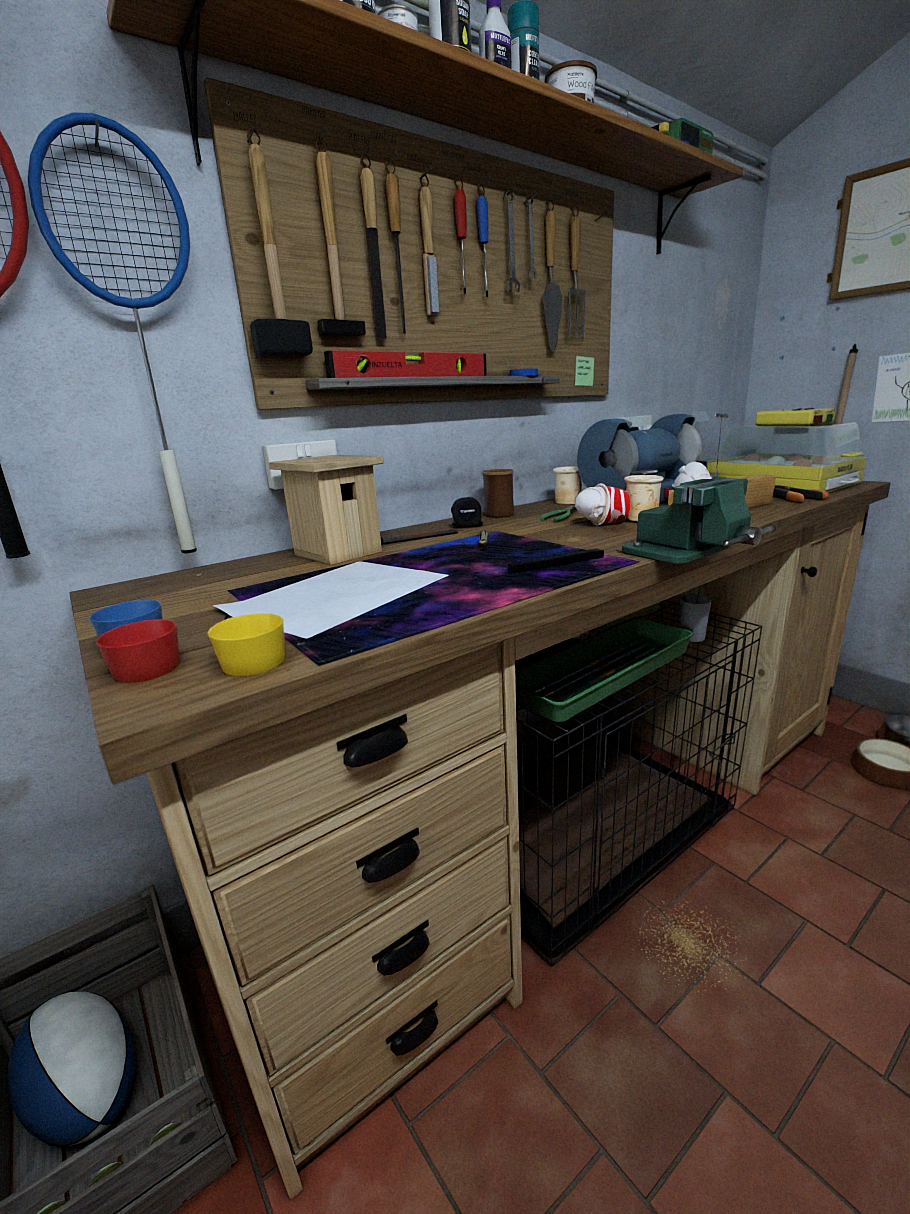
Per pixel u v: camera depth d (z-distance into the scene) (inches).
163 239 35.33
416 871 31.76
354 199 41.24
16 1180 33.13
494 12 39.65
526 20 41.70
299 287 40.47
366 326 44.32
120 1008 43.53
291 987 28.16
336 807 27.09
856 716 78.55
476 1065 39.05
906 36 59.58
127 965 44.29
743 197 71.48
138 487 38.01
